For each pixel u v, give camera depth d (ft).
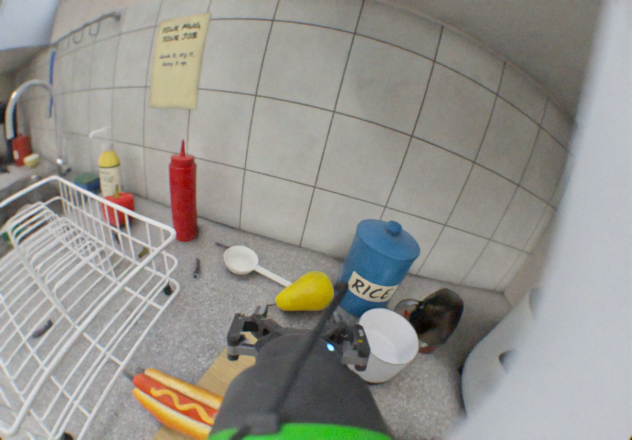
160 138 1.358
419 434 0.566
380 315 0.988
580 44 0.265
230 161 1.388
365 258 1.013
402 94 1.082
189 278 1.086
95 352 0.509
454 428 0.569
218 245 1.388
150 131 1.339
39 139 1.483
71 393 0.294
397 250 0.976
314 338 0.266
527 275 1.398
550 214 1.216
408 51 0.962
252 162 1.375
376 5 0.857
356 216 1.459
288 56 1.059
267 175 1.404
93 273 0.824
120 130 1.351
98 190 1.477
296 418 0.204
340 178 1.356
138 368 0.565
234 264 1.270
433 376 0.846
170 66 1.105
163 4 0.874
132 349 0.569
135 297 0.843
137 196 1.616
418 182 1.300
